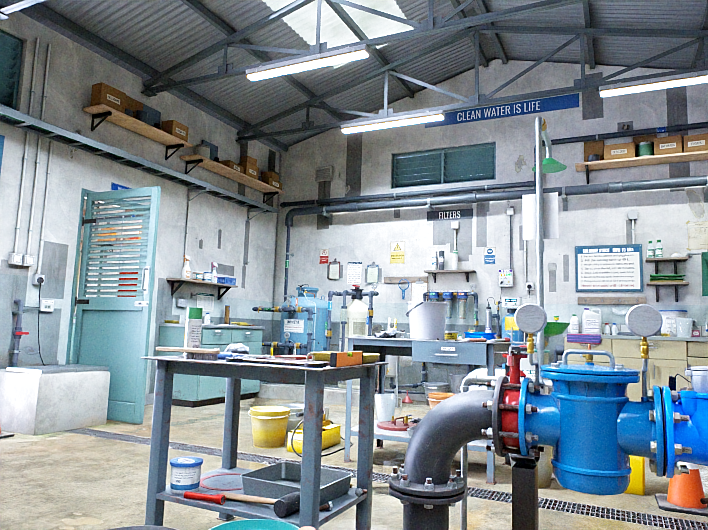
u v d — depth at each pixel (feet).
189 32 17.932
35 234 15.601
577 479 5.762
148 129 18.557
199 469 6.896
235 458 8.101
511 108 22.300
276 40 19.179
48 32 16.107
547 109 21.671
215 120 22.724
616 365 6.333
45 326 15.806
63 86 16.503
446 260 22.724
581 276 20.354
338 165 25.526
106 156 17.629
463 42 21.499
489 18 14.081
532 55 22.017
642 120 20.150
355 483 10.043
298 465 7.480
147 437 13.547
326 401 20.673
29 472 10.098
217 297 22.574
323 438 12.769
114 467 10.633
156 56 18.772
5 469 10.250
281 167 26.917
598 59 20.933
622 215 20.053
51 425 13.739
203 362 6.486
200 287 21.675
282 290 26.025
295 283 25.760
